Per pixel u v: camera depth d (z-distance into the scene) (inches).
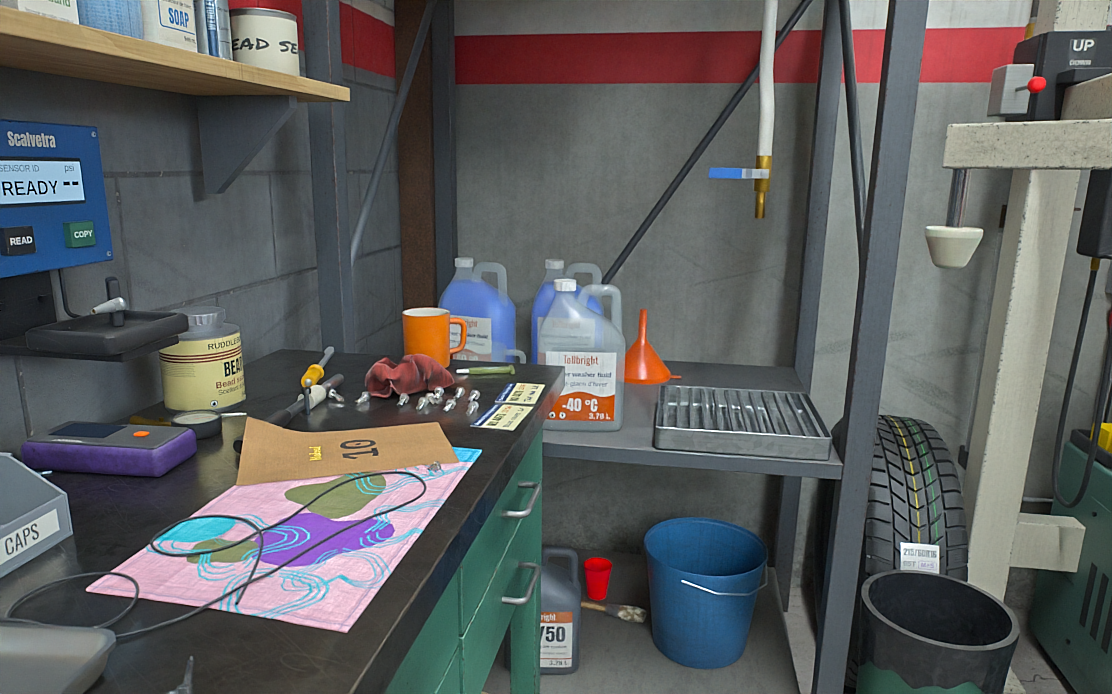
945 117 76.64
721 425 55.91
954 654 50.14
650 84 80.98
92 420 40.80
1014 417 69.14
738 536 72.71
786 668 67.73
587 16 80.50
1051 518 72.94
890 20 46.82
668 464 55.55
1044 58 61.24
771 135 53.44
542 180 85.45
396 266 82.81
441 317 49.82
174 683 19.74
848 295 82.43
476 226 88.07
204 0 40.66
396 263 82.76
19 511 27.54
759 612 76.36
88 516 28.98
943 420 83.74
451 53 78.87
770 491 89.24
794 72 78.18
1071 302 78.58
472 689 35.57
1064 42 60.71
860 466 52.96
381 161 64.56
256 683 19.80
